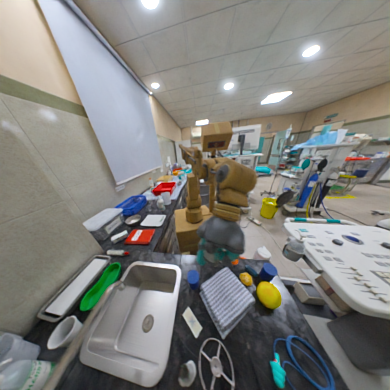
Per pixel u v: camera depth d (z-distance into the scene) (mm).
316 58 1637
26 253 364
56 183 708
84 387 257
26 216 368
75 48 775
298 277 1058
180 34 1141
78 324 335
